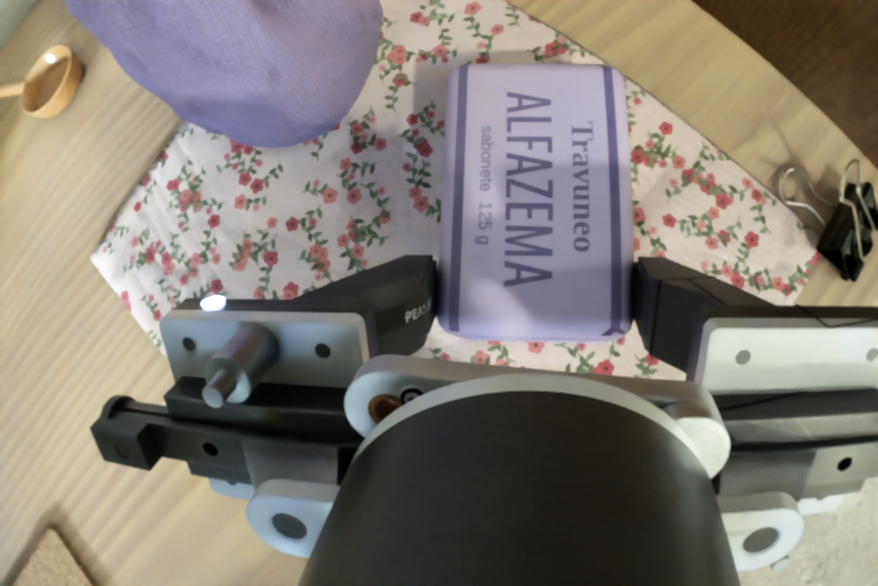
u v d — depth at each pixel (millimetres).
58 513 214
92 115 236
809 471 76
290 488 80
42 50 254
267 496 79
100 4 118
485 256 161
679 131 186
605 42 196
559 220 159
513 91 166
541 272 158
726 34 188
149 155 225
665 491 52
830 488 86
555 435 56
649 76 192
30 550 216
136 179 224
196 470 107
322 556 53
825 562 825
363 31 180
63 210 232
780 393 88
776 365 86
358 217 201
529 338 168
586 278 156
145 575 202
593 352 182
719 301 120
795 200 177
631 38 194
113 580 205
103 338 218
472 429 59
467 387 68
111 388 214
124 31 124
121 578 204
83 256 225
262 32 137
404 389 77
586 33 198
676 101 189
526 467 52
